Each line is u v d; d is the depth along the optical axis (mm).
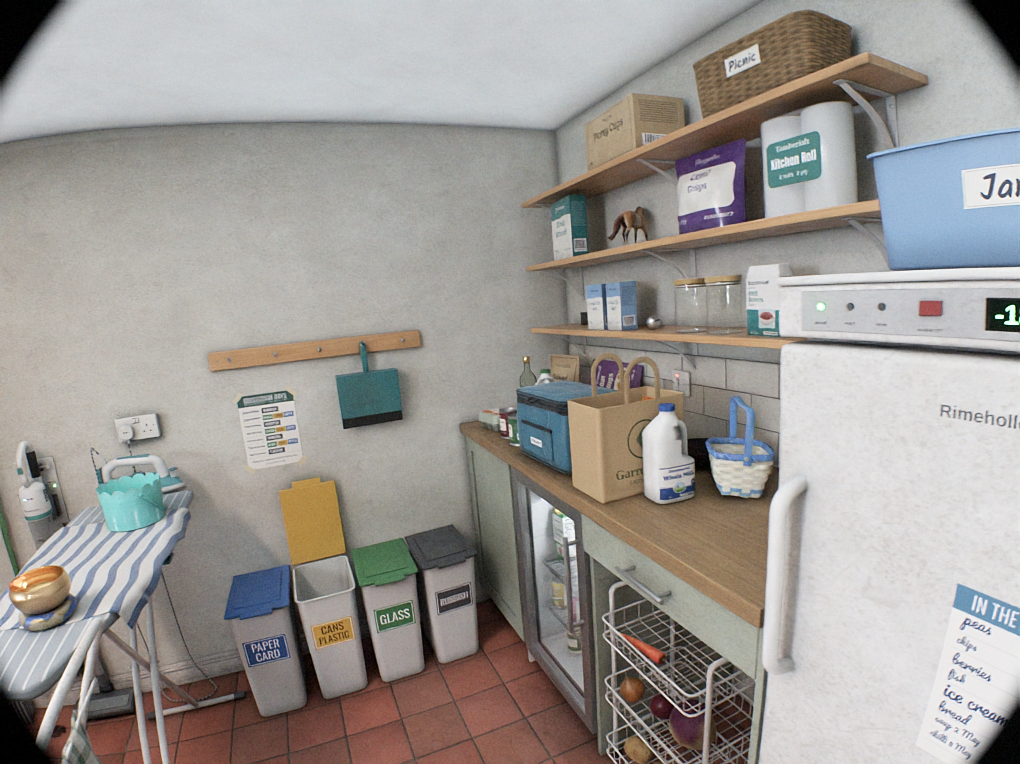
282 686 1790
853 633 635
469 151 2199
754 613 840
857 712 633
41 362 1660
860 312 582
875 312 565
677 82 1603
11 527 1661
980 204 508
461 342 2290
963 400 485
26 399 1650
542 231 2382
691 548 1056
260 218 1908
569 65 1642
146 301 1784
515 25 1352
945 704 514
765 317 1226
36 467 1629
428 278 2197
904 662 567
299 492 2049
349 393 2055
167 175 1757
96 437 1764
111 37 1086
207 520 1958
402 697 1877
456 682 1944
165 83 1406
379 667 1957
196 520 1941
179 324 1840
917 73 913
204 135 1789
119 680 1857
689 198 1386
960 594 501
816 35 977
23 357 1631
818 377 647
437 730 1706
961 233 535
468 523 2413
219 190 1837
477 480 2294
